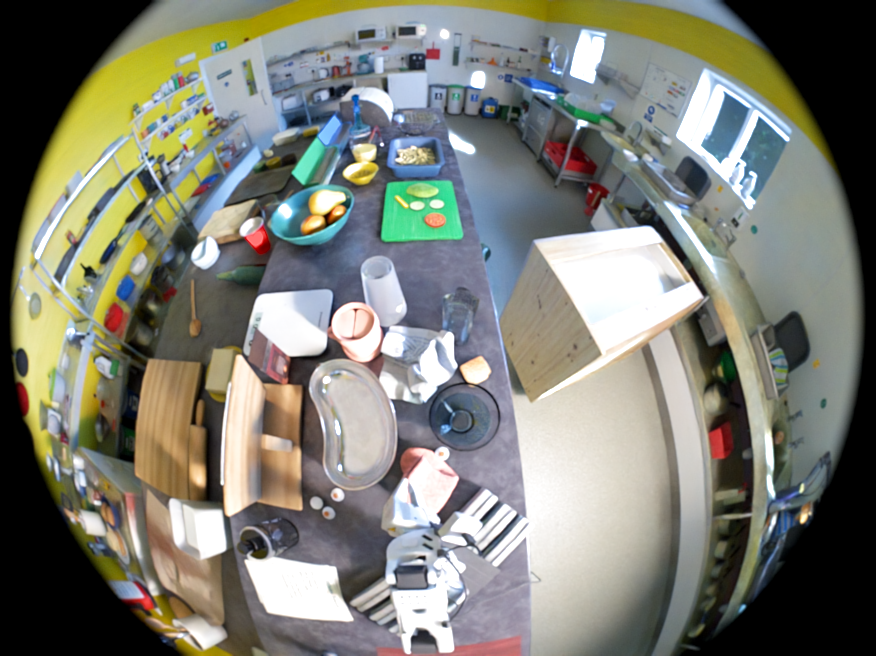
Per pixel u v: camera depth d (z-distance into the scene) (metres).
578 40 1.815
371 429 0.469
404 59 2.918
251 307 0.707
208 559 0.297
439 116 1.283
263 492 0.369
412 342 0.545
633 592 0.700
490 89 3.576
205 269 0.786
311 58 2.637
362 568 0.323
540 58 2.874
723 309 0.841
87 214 0.573
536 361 1.216
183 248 1.919
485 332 0.582
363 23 2.248
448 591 0.241
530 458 1.309
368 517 0.382
